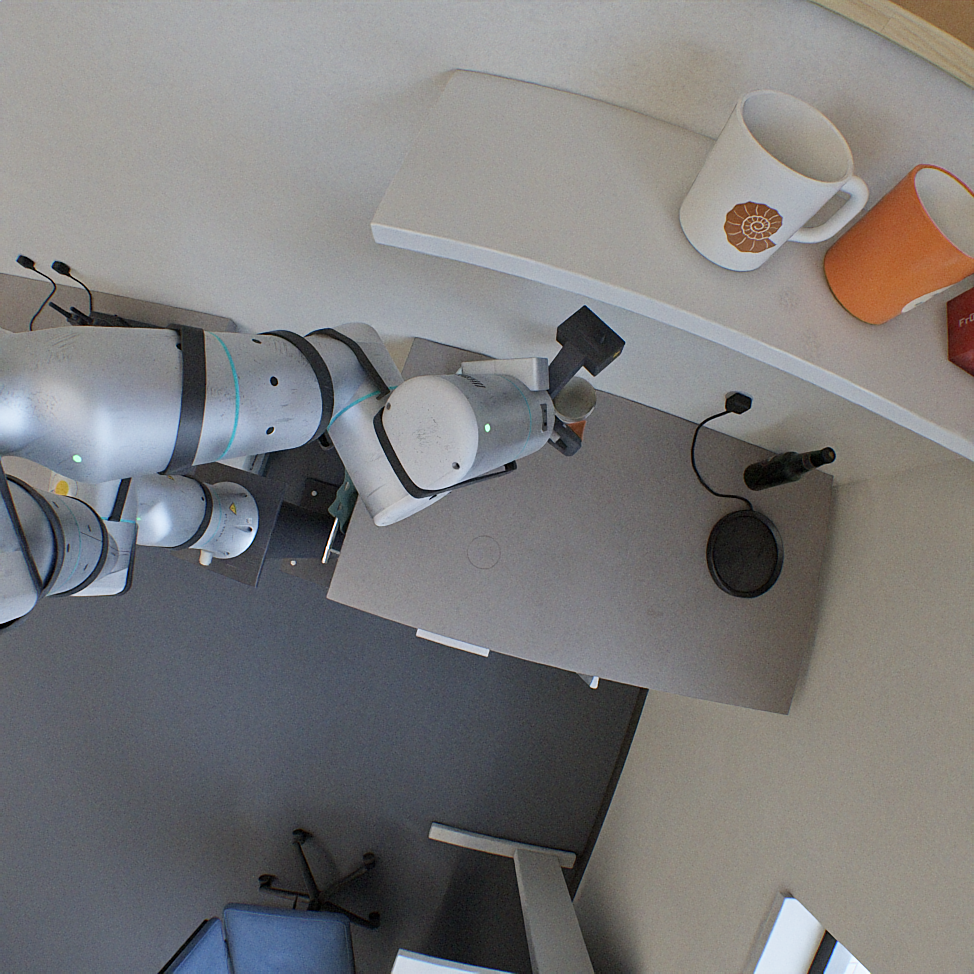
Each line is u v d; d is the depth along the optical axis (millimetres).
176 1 271
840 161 203
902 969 386
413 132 398
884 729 603
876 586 731
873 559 759
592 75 292
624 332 664
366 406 431
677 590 830
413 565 825
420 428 369
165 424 249
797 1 188
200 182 535
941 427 273
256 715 1589
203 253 743
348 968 1040
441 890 1490
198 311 1051
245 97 378
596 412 882
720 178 227
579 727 1622
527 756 1599
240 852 1483
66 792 1476
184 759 1540
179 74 352
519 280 618
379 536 831
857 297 266
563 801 1570
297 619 1659
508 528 840
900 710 586
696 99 282
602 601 823
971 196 201
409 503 426
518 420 422
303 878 1392
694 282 281
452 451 359
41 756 1496
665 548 842
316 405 367
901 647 630
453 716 1618
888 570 712
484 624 811
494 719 1621
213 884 1448
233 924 1045
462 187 288
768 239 242
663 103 296
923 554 640
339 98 368
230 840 1490
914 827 476
